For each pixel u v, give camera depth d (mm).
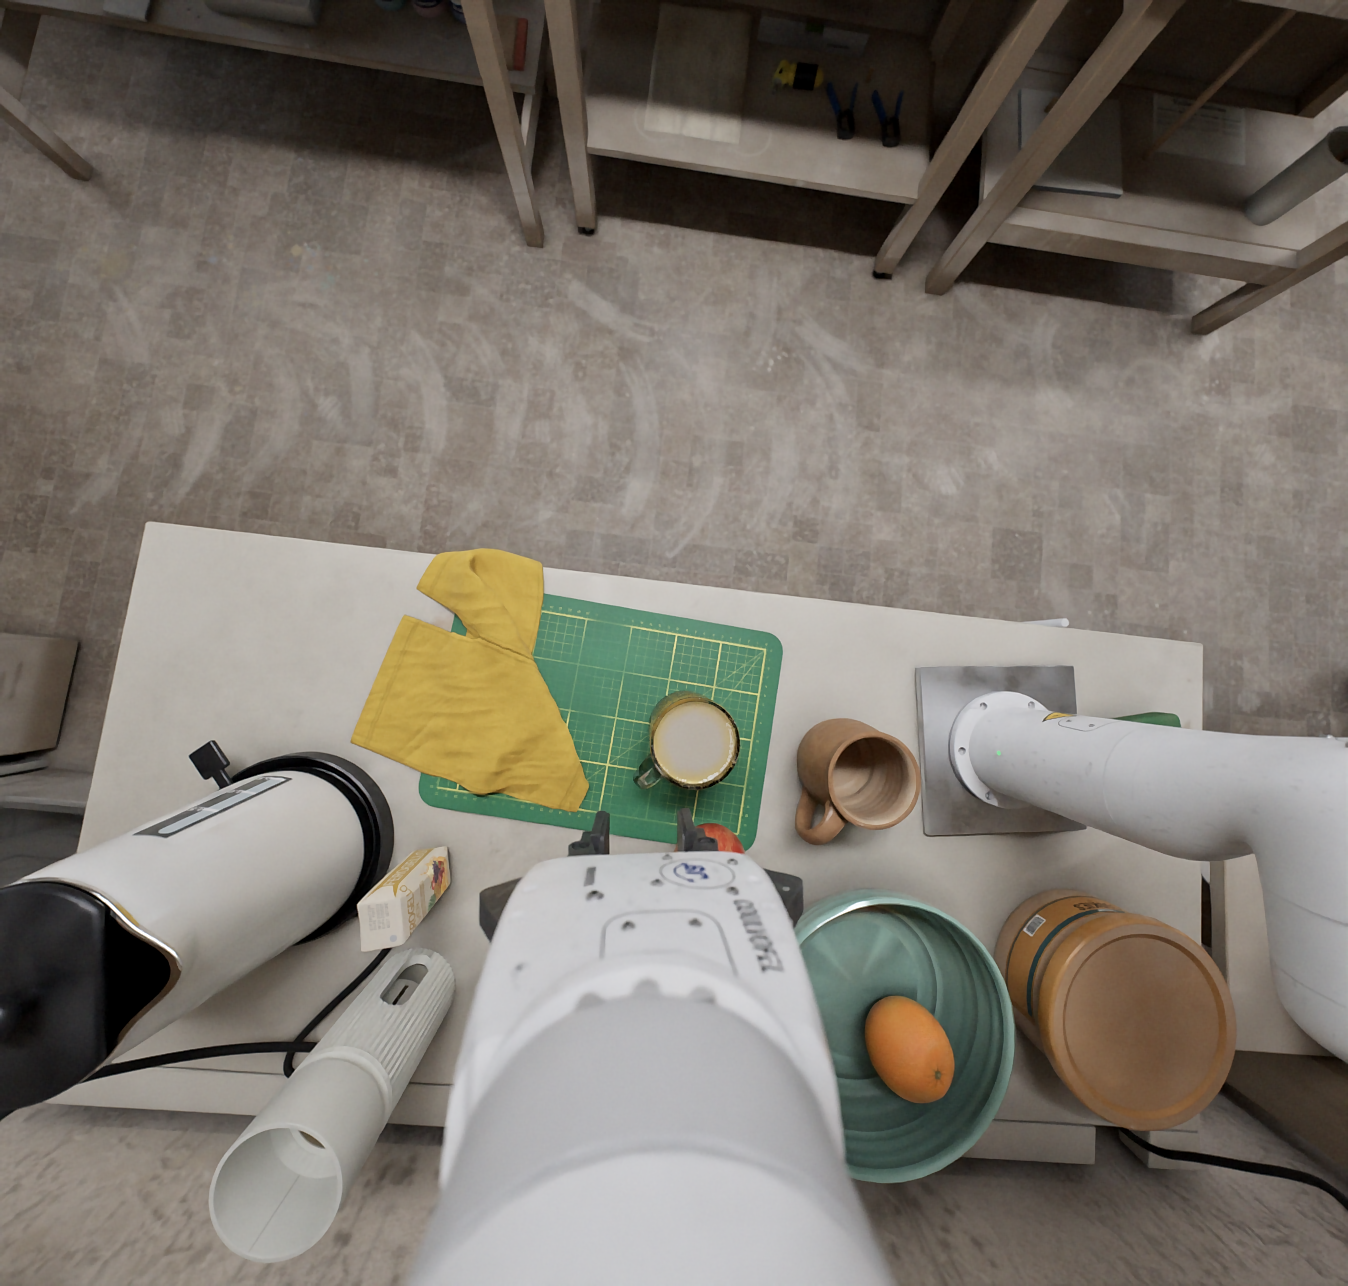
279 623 485
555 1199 58
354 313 1434
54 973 251
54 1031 249
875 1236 419
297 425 1397
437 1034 462
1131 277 1598
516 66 1259
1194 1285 408
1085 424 1544
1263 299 1439
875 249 1552
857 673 515
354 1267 362
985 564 1484
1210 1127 568
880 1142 430
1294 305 1626
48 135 1320
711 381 1482
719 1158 62
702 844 223
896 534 1476
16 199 1404
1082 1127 490
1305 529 1558
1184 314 1598
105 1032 257
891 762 458
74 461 1352
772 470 1469
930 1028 426
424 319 1445
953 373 1532
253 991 456
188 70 1467
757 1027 91
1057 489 1519
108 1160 414
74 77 1444
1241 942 543
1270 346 1607
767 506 1459
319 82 1489
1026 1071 491
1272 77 1352
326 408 1406
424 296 1451
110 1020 314
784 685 510
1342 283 1644
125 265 1406
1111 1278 406
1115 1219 454
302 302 1428
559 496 1424
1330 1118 518
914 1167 410
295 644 484
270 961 459
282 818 380
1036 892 507
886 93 1296
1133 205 1322
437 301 1452
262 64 1483
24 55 1266
